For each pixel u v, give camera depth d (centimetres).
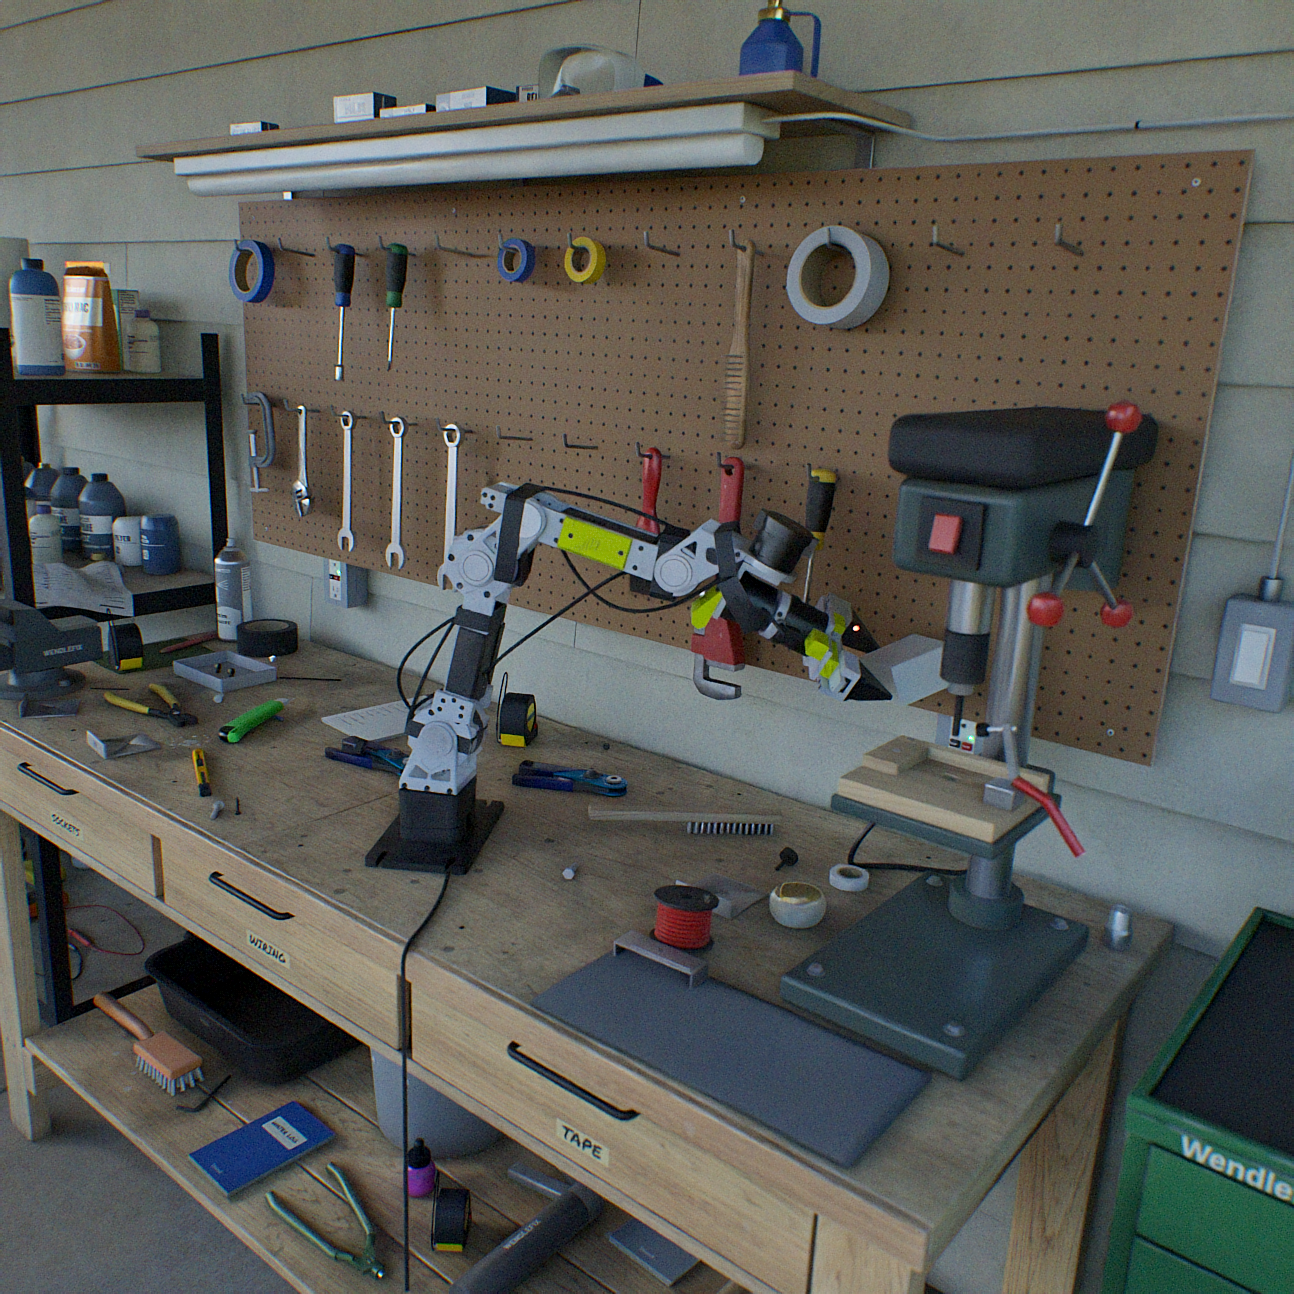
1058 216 128.9
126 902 288.0
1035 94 134.3
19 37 277.9
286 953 149.7
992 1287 165.6
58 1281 190.5
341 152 173.5
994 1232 164.5
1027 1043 112.2
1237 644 125.6
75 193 273.8
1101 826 144.3
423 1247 171.3
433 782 145.3
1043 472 99.7
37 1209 205.4
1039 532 103.9
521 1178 183.5
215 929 160.7
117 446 280.9
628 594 178.4
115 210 263.4
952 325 138.7
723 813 155.1
